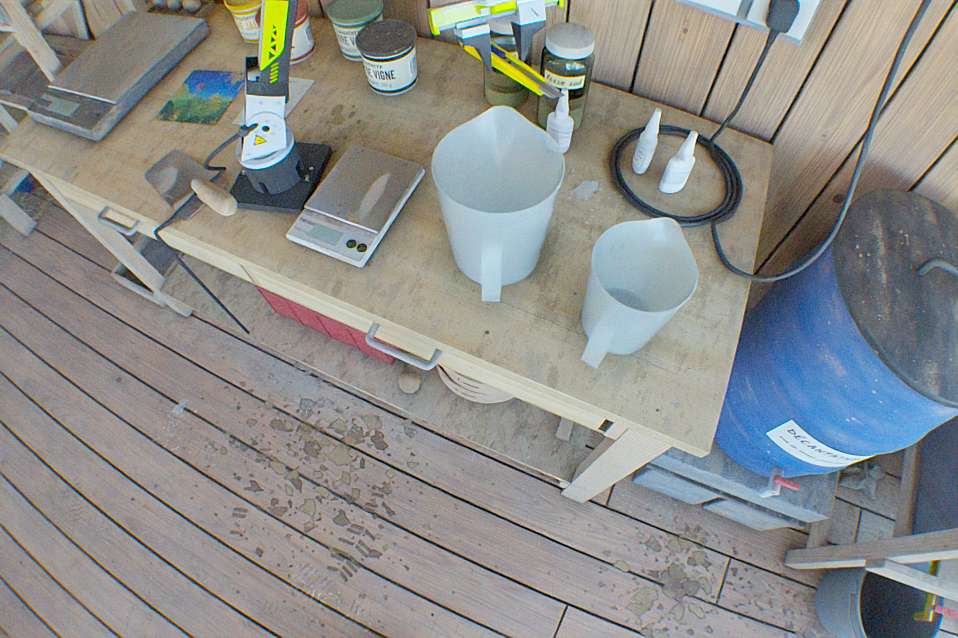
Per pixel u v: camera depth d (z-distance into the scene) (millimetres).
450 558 1344
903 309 607
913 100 636
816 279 725
